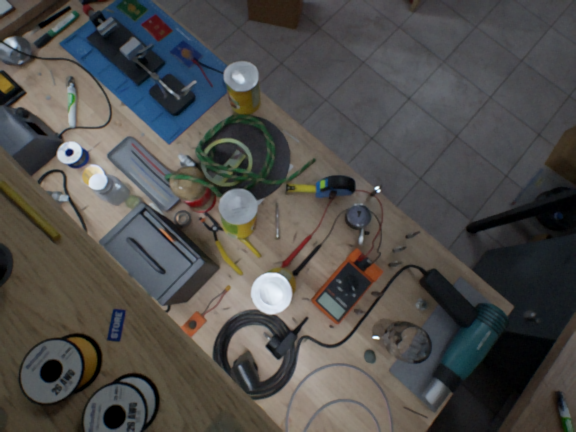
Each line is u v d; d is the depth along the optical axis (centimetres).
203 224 72.2
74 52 81.1
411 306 71.2
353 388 67.1
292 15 165.0
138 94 79.3
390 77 169.1
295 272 70.3
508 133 164.8
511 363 110.4
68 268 33.3
